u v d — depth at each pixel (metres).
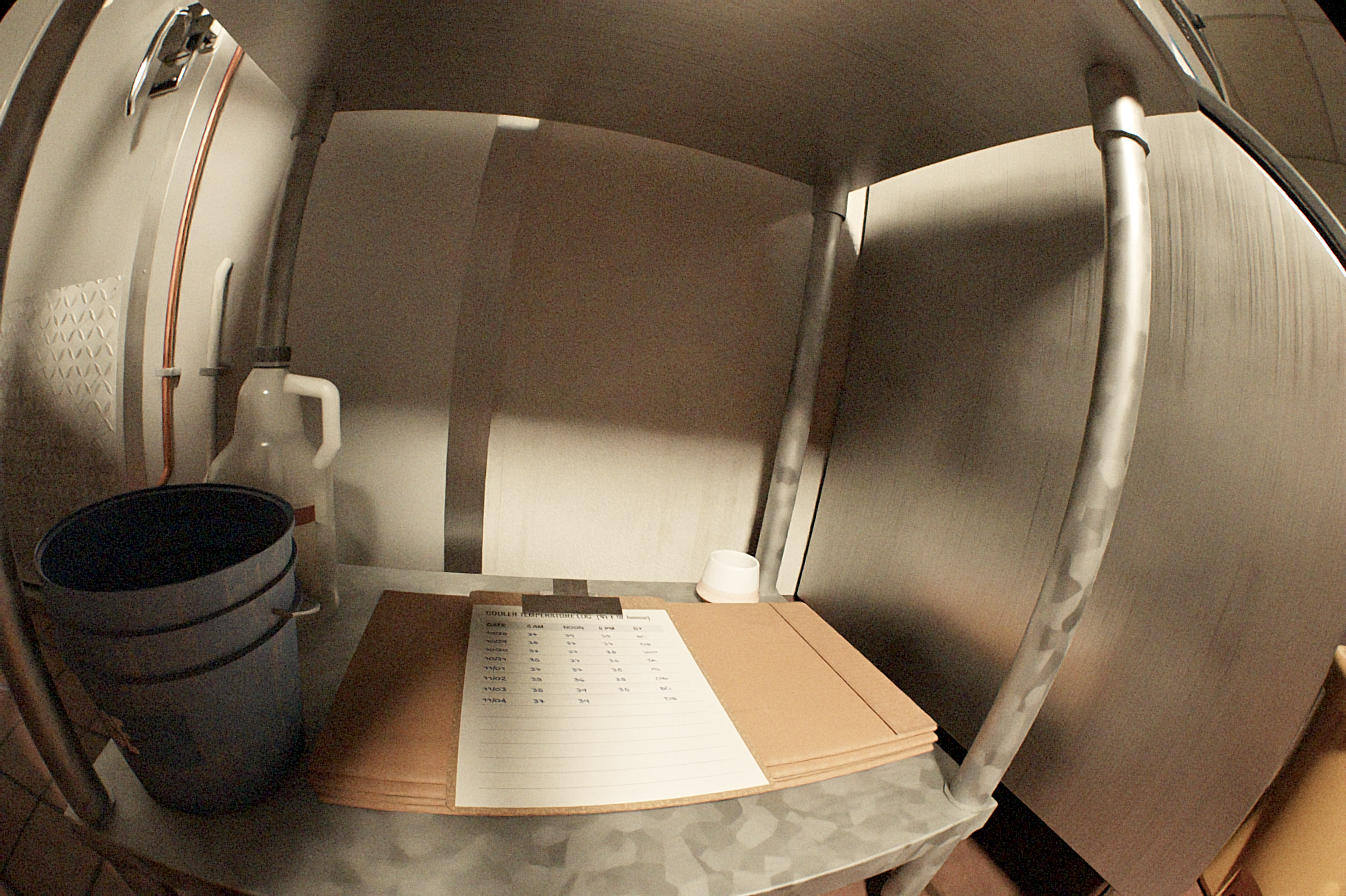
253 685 0.230
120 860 0.134
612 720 0.380
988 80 0.284
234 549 0.331
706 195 0.678
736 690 0.455
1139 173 0.202
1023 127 0.332
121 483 0.520
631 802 0.299
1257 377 0.198
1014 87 0.276
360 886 0.211
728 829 0.322
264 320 0.462
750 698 0.445
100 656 0.143
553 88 0.465
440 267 0.612
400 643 0.429
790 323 0.774
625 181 0.642
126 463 0.515
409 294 0.611
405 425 0.662
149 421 0.519
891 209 0.664
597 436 0.745
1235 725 0.192
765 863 0.292
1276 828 0.182
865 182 0.614
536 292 0.660
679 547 0.834
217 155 0.435
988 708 0.472
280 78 0.334
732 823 0.329
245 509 0.321
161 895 0.167
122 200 0.380
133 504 0.253
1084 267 0.367
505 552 0.756
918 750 0.414
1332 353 0.115
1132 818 0.263
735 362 0.768
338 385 0.616
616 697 0.410
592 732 0.362
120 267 0.421
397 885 0.222
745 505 0.845
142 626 0.159
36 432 0.409
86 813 0.127
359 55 0.336
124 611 0.150
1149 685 0.290
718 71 0.402
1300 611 0.153
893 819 0.335
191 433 0.554
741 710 0.425
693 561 0.848
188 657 0.183
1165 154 0.233
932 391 0.605
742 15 0.297
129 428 0.504
